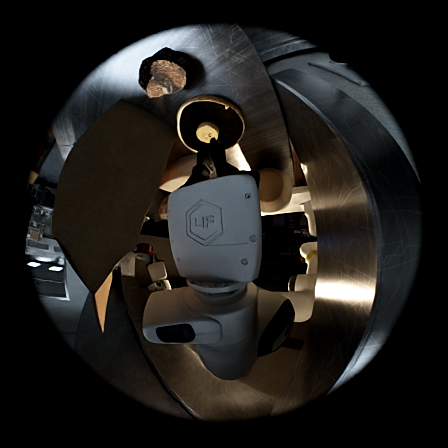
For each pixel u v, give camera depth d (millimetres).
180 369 121
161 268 528
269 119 123
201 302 86
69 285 510
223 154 120
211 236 90
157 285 425
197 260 93
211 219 92
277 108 101
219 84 75
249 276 83
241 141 178
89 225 61
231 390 73
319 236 104
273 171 198
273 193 200
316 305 83
